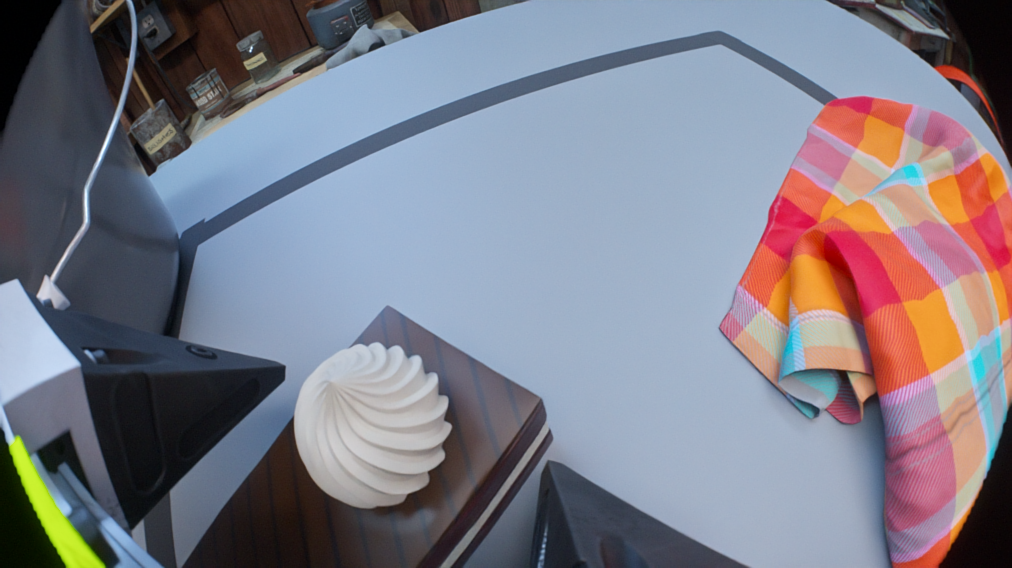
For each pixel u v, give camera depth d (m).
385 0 0.891
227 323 0.176
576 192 0.182
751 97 0.210
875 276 0.096
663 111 0.212
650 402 0.120
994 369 0.061
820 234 0.117
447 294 0.160
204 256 0.216
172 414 0.057
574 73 0.255
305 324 0.165
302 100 0.333
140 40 0.638
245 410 0.083
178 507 0.118
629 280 0.148
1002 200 0.080
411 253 0.178
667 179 0.177
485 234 0.176
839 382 0.103
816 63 0.233
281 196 0.233
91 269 0.114
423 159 0.221
